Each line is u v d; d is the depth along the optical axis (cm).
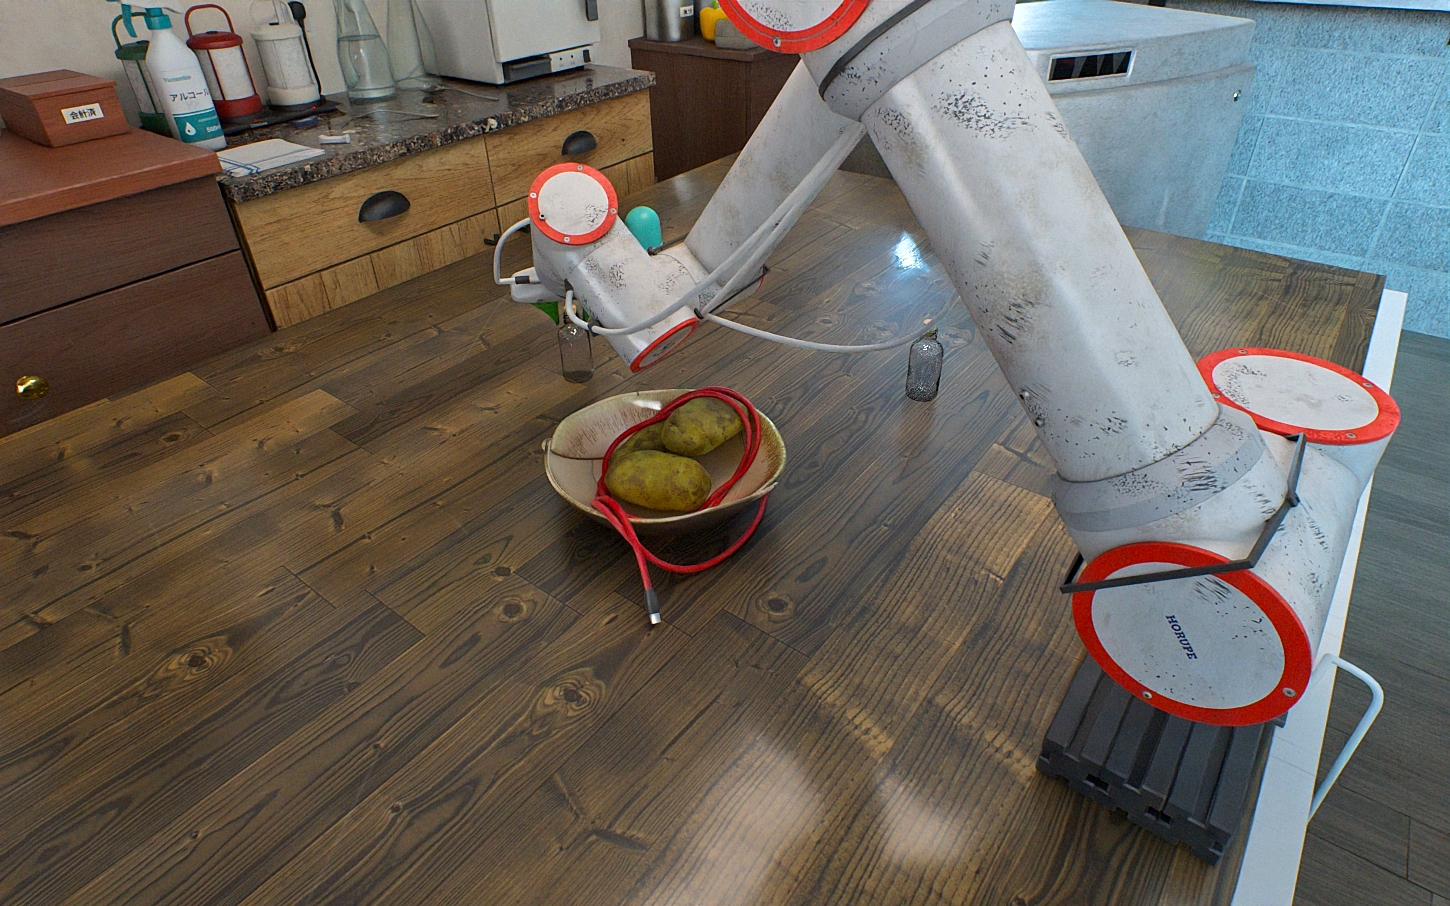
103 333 117.5
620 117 186.9
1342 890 122.2
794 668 68.1
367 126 151.2
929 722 63.6
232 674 68.6
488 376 109.1
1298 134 261.6
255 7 159.0
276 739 63.3
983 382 105.6
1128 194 188.8
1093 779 57.6
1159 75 179.3
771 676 67.5
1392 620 165.5
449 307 126.9
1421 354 254.5
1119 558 45.2
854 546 80.3
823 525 83.0
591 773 60.5
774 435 85.3
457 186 157.6
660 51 235.5
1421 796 134.3
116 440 98.0
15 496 89.3
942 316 64.4
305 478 91.1
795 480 89.2
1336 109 253.3
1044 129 42.6
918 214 46.8
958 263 45.7
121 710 65.8
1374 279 129.6
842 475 89.8
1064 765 58.0
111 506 87.5
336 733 63.7
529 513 85.4
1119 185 186.1
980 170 42.6
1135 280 43.6
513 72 175.9
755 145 69.6
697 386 106.0
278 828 57.3
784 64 232.4
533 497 87.6
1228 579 41.7
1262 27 255.0
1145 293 43.8
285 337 119.5
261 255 131.9
